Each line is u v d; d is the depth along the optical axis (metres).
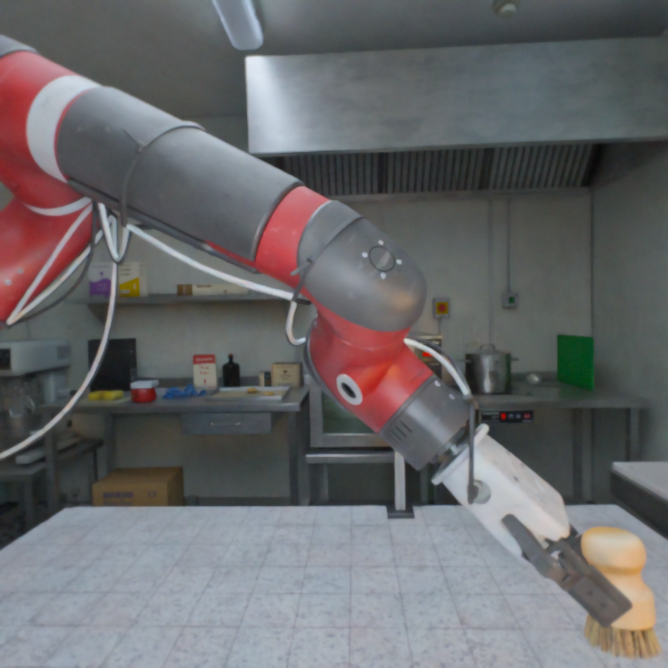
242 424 2.216
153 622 0.666
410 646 0.606
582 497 2.820
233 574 0.788
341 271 0.327
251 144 1.923
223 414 2.219
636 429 2.148
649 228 2.216
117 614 0.686
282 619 0.666
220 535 0.933
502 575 0.767
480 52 1.861
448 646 0.604
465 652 0.593
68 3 1.819
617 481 1.242
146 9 1.863
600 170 2.534
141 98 2.597
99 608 0.702
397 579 0.762
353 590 0.734
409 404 0.416
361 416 0.442
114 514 1.048
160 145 0.339
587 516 0.984
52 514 2.310
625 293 2.425
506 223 2.778
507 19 1.976
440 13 1.927
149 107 0.365
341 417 2.705
